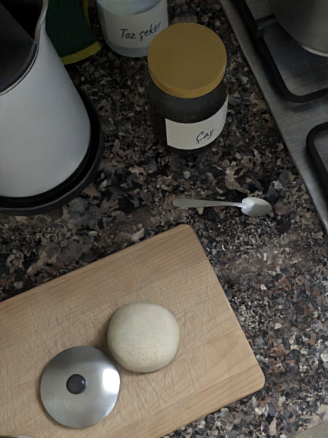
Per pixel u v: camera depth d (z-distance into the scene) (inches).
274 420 26.08
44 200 28.28
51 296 26.99
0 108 21.96
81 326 26.60
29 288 27.74
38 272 27.96
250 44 31.43
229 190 29.25
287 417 26.12
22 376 25.95
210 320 26.72
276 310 27.51
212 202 28.77
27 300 26.93
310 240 28.52
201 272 27.37
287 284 27.88
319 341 27.11
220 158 29.75
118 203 29.00
